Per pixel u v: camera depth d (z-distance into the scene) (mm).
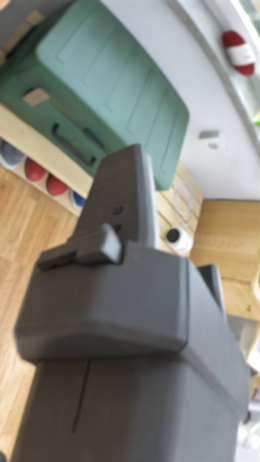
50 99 605
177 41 632
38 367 94
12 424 1488
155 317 65
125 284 68
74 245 76
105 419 68
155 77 710
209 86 747
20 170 1119
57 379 85
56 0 618
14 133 719
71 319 67
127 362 72
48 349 82
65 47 518
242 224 1220
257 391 3133
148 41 677
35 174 1110
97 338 68
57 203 1453
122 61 625
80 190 880
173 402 63
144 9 562
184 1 472
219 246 1281
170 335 63
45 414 81
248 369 119
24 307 82
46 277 82
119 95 631
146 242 83
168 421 61
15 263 1366
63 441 72
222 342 87
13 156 1022
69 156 821
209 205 1379
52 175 1178
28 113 685
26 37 611
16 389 1472
